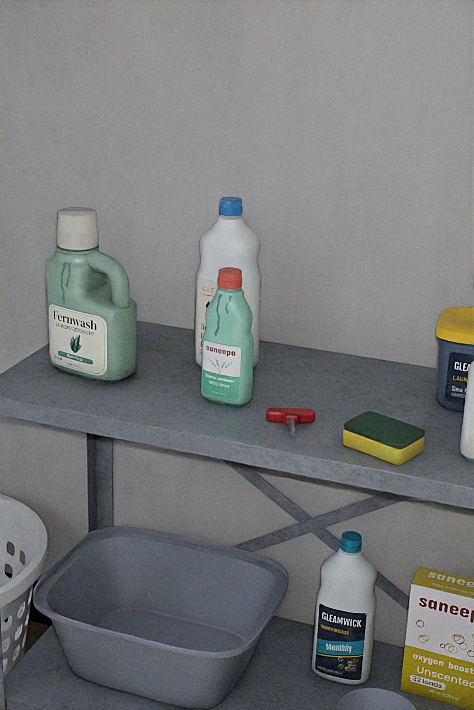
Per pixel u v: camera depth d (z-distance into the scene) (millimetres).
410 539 1898
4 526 2143
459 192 1670
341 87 1680
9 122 1903
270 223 1795
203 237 1661
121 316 1620
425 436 1524
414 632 1803
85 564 1967
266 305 1846
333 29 1655
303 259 1795
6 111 1898
